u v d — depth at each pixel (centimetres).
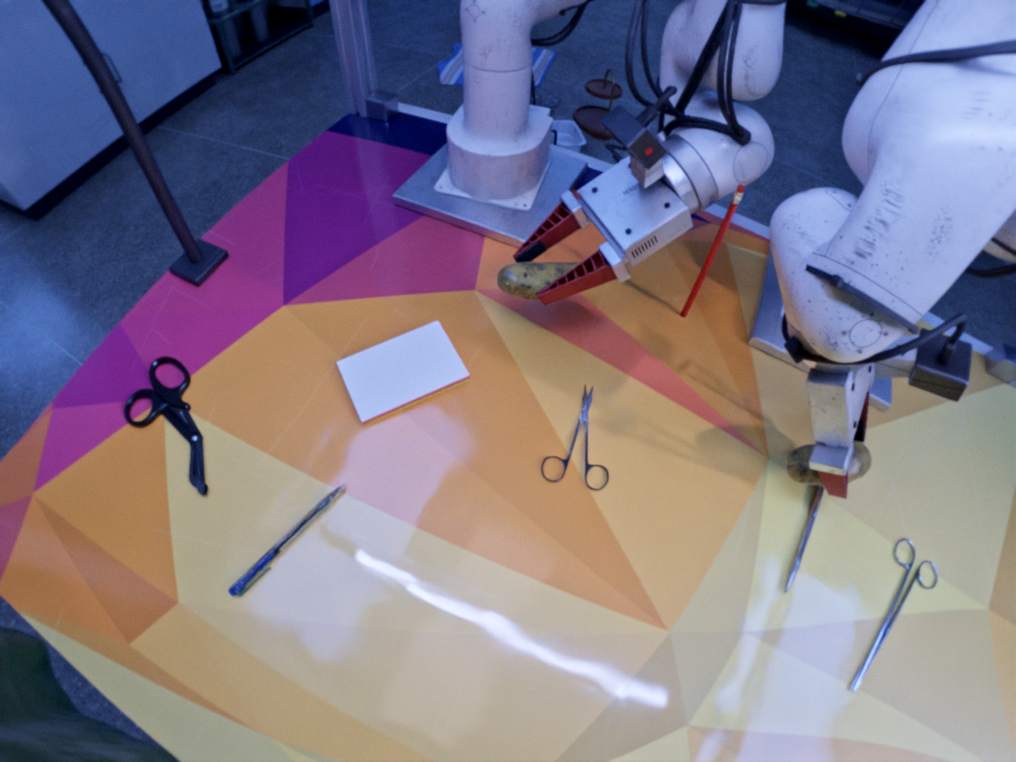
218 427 50.1
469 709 38.1
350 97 76.7
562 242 64.6
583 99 221.9
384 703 38.1
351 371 52.9
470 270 61.6
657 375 54.9
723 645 40.8
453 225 65.6
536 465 49.3
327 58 243.0
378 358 53.8
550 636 41.4
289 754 35.2
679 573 44.2
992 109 17.2
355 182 69.9
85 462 47.2
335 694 38.2
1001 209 18.6
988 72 18.4
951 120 18.0
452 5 286.2
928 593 42.2
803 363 54.9
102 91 38.6
